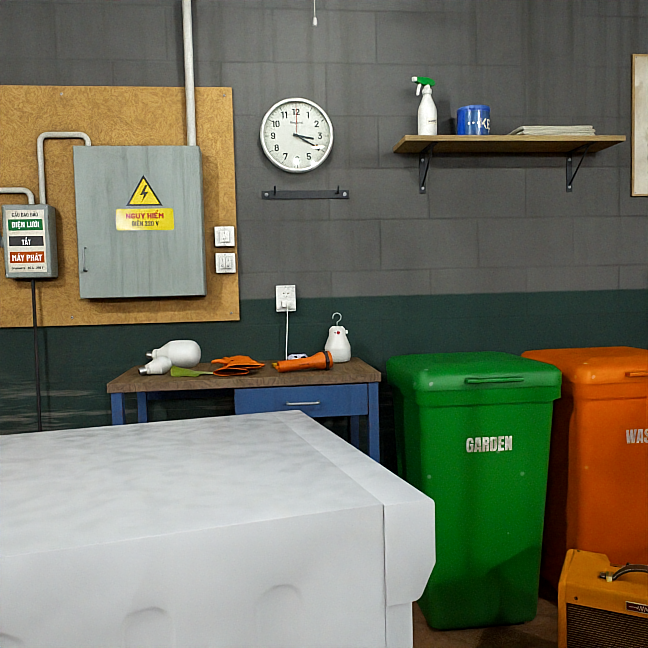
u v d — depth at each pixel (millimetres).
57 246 2301
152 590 679
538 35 2474
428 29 2425
